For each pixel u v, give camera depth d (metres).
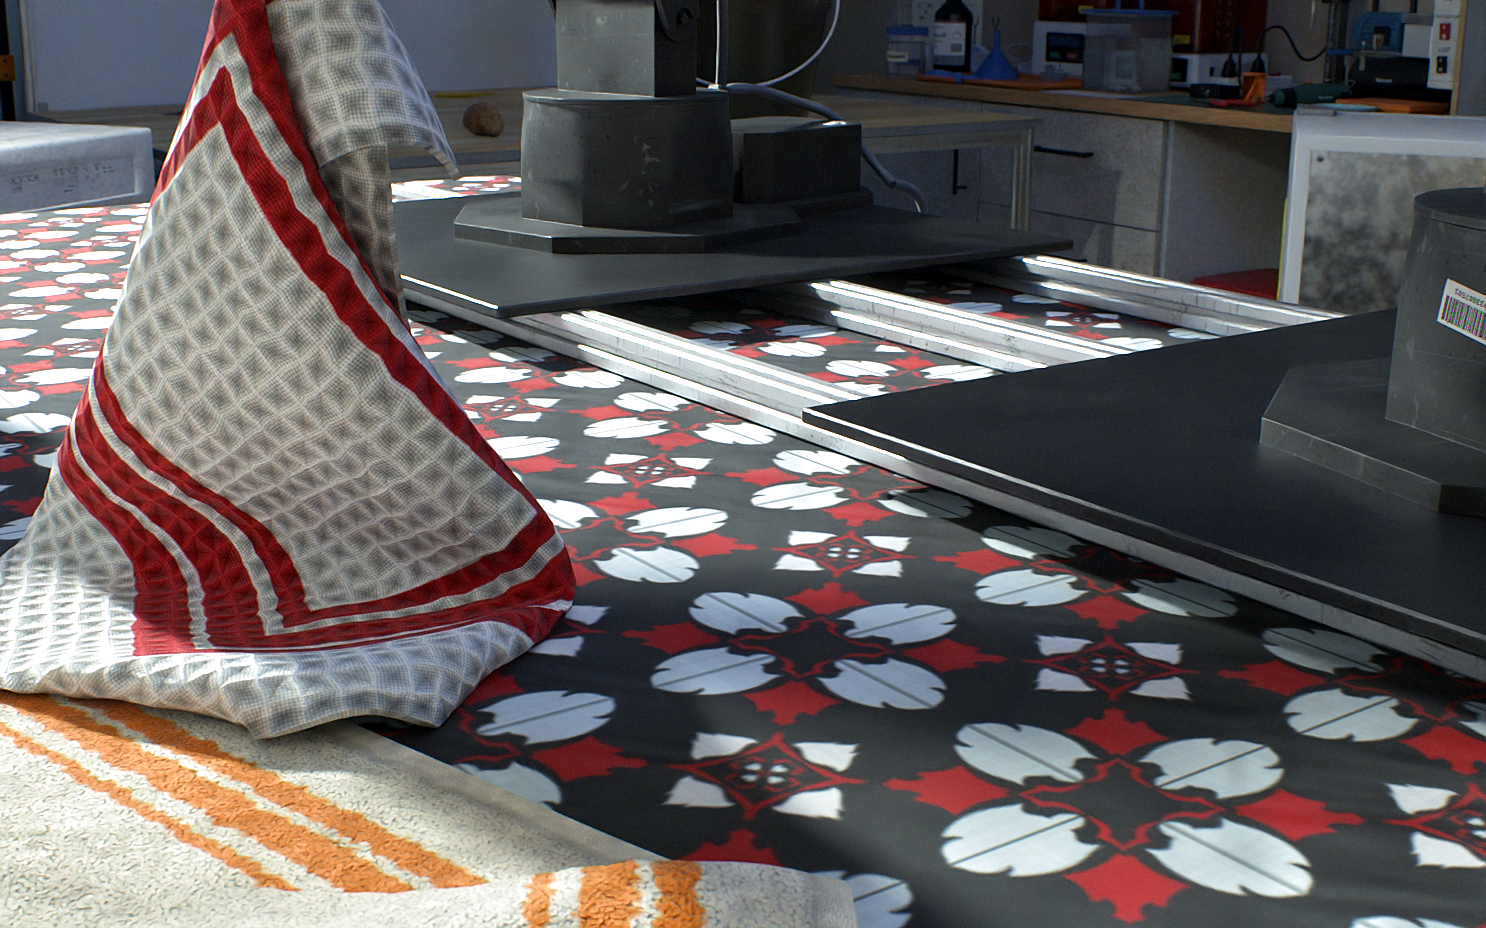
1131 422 0.623
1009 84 3.887
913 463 0.642
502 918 0.321
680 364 0.760
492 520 0.491
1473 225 0.549
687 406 0.751
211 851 0.369
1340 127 2.402
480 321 0.910
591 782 0.407
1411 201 2.272
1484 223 0.546
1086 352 0.768
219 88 0.445
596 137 1.004
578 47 1.055
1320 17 3.853
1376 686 0.462
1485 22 3.132
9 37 3.939
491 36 4.090
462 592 0.506
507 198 1.138
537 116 1.025
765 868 0.341
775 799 0.399
